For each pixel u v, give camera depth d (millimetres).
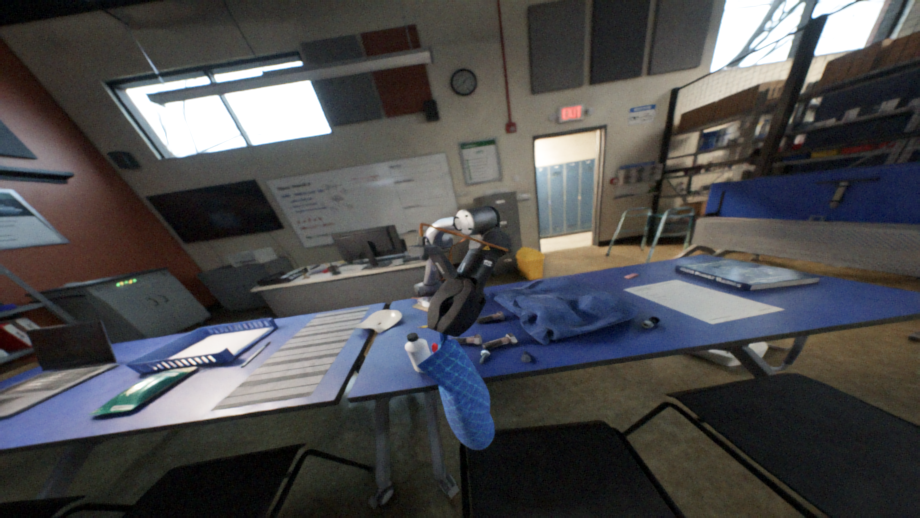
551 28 2435
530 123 2866
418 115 2756
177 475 665
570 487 507
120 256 2667
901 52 1462
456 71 2557
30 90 2343
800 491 447
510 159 3042
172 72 2477
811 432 538
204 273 2987
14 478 1149
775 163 2113
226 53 2403
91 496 1003
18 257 2035
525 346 623
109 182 2740
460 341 665
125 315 2170
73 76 2412
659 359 1264
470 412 419
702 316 632
